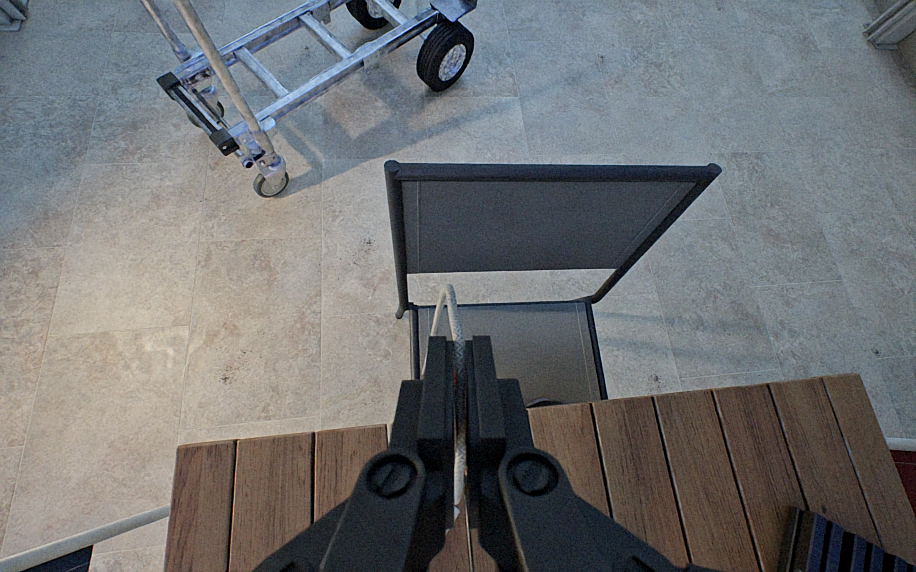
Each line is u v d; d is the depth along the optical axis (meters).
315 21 1.308
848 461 0.562
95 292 1.230
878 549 0.491
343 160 1.466
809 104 1.820
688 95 1.755
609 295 1.417
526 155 1.562
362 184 1.445
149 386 1.166
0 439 1.086
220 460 0.478
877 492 0.553
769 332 1.441
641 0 1.911
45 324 1.186
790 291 1.504
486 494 0.072
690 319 1.423
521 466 0.071
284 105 1.189
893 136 1.816
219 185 1.383
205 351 1.212
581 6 1.853
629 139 1.643
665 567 0.060
